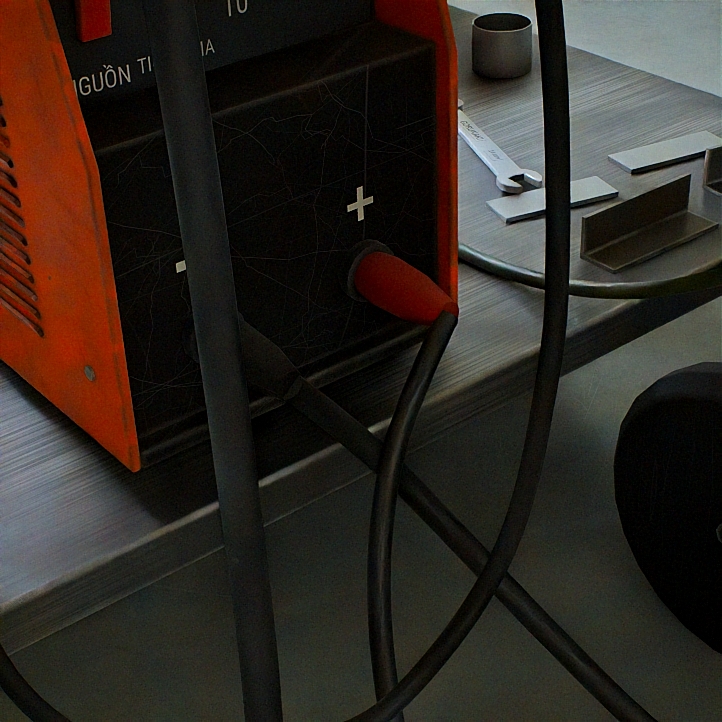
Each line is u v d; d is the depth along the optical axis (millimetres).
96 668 920
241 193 715
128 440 718
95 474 757
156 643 938
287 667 914
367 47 754
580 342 871
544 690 889
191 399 749
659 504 893
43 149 670
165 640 940
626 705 784
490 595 648
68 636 946
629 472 903
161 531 716
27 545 709
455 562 995
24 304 757
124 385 702
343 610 958
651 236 956
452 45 750
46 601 685
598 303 890
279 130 714
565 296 591
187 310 723
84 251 675
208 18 721
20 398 822
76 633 948
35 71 646
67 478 755
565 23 1926
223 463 469
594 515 1034
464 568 990
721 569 872
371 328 813
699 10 1950
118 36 693
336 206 759
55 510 732
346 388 818
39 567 694
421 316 744
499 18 1240
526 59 1218
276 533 1029
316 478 771
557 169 562
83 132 637
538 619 779
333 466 775
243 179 712
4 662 643
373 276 764
